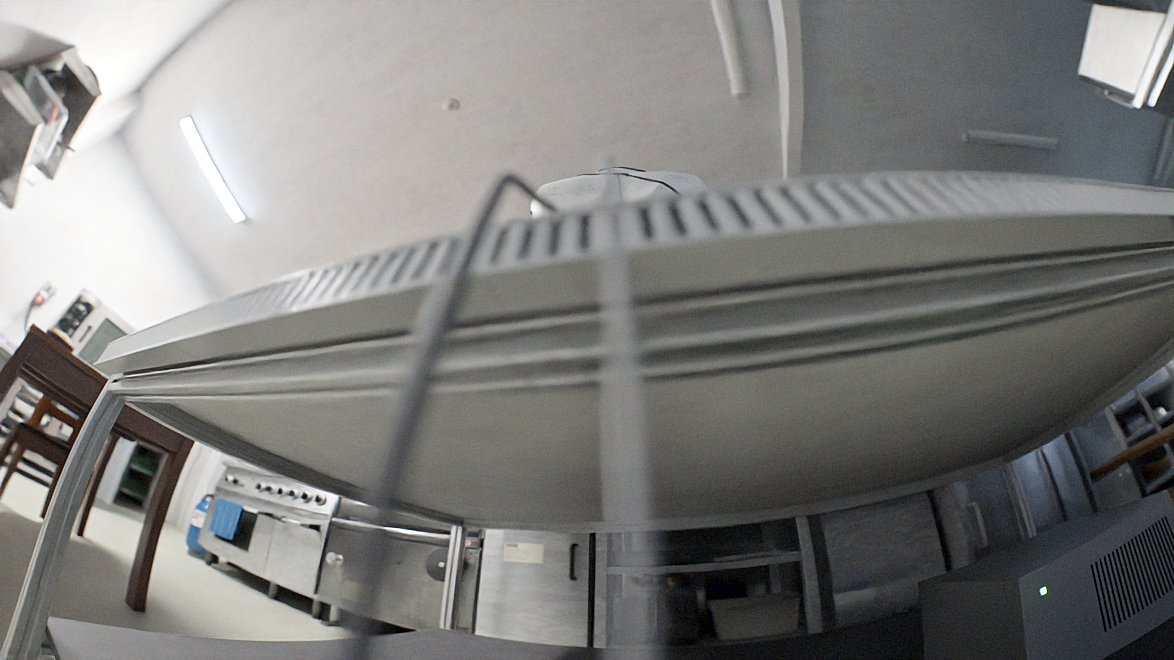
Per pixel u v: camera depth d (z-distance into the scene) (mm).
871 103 1747
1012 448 688
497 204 127
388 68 1835
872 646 414
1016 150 1639
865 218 119
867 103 1753
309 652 390
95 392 563
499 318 185
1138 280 88
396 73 1864
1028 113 1388
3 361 875
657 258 139
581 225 161
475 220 116
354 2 1473
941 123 1707
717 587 1249
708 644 839
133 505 2094
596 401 278
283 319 176
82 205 1604
